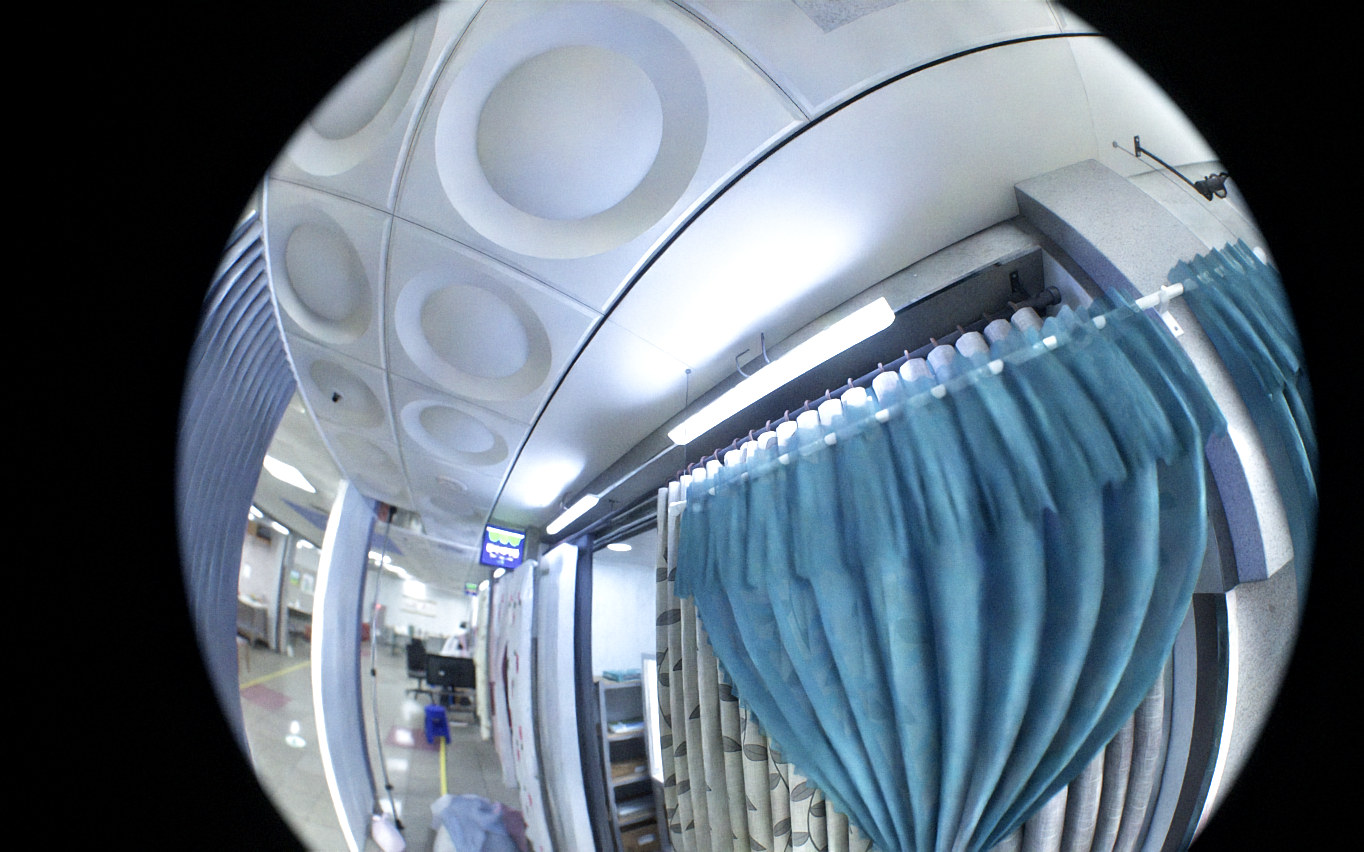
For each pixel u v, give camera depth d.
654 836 1.439
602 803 1.105
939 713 0.295
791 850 0.398
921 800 0.221
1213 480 0.129
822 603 0.384
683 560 0.579
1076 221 0.247
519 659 1.315
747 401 0.780
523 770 1.101
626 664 2.255
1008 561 0.256
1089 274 0.287
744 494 0.582
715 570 0.524
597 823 1.008
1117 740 0.150
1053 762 0.167
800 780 0.434
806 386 0.786
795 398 0.829
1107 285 0.253
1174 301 0.137
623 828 1.387
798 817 0.398
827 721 0.330
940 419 0.356
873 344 0.656
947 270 0.511
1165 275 0.139
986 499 0.301
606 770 1.481
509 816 1.108
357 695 1.019
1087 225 0.232
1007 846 0.171
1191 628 0.150
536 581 1.894
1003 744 0.191
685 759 0.645
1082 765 0.123
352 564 1.208
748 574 0.444
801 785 0.429
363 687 2.434
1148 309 0.181
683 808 0.572
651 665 2.002
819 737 0.345
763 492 0.512
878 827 0.243
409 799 0.890
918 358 0.527
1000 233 0.428
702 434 0.958
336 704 0.634
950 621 0.275
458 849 0.580
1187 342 0.131
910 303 0.548
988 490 0.292
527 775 1.044
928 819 0.211
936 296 0.523
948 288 0.501
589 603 1.555
